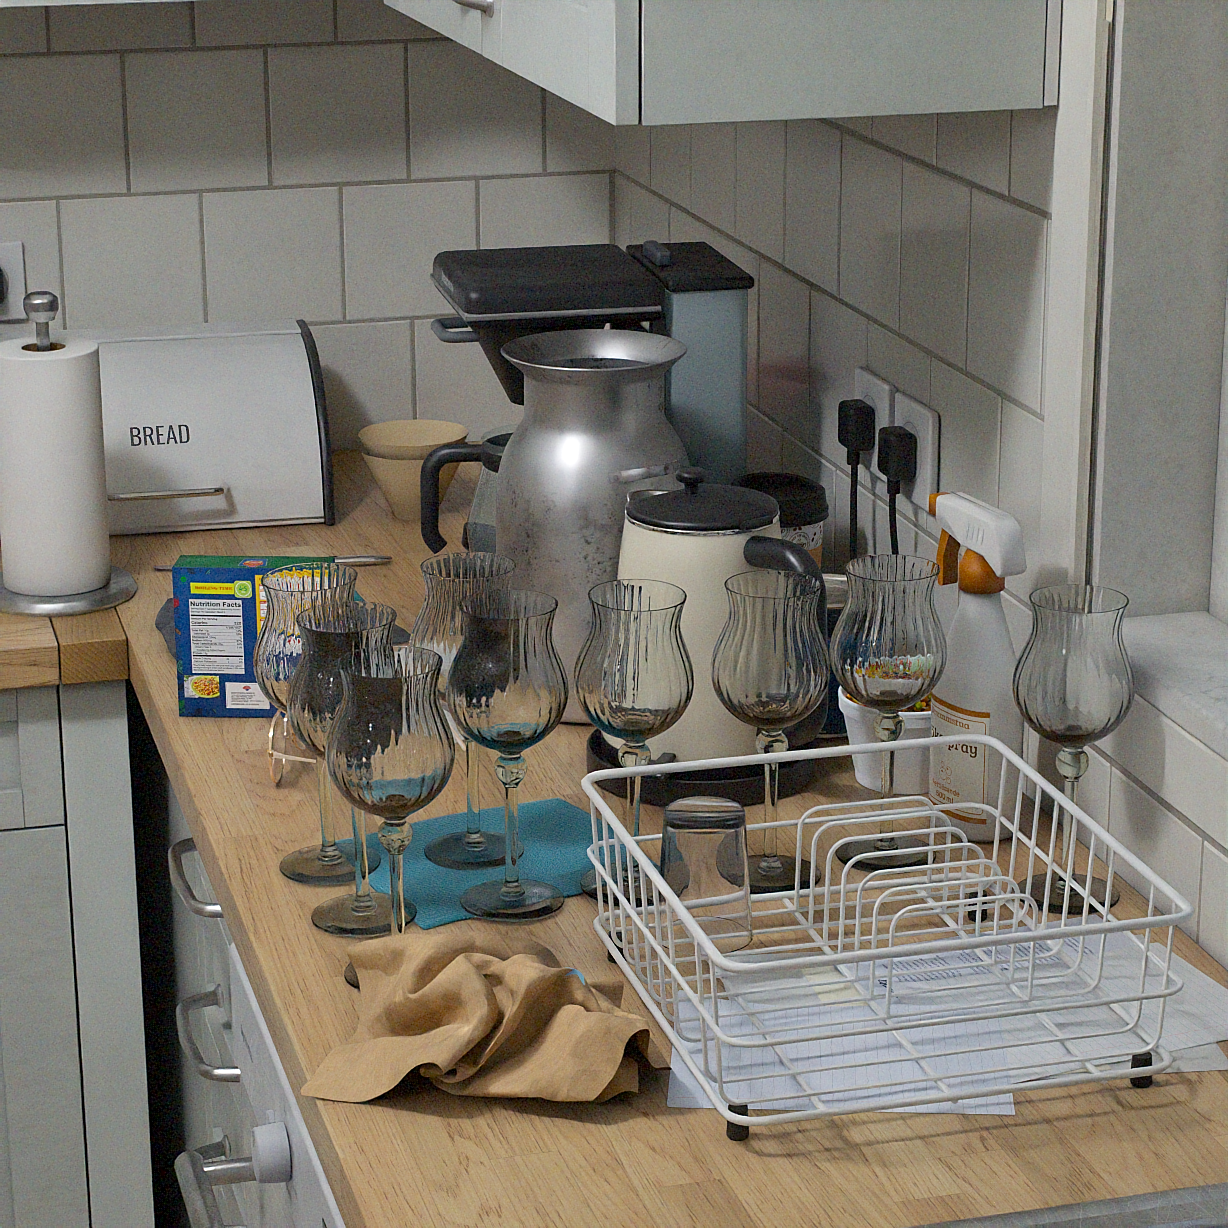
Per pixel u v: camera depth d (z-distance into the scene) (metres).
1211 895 2.094
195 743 2.504
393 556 3.020
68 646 2.763
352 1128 1.849
